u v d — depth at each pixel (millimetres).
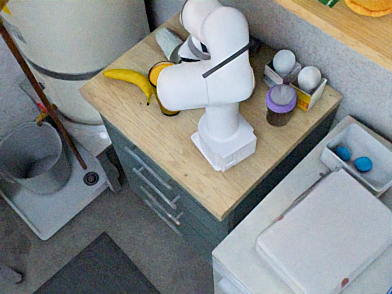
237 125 1148
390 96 1165
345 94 1284
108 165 1929
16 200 2115
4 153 2001
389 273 1072
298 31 1251
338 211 1044
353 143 1232
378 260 1087
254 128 1254
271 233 1028
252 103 1293
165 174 1399
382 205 1045
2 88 1979
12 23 1414
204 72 789
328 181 1080
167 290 1917
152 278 1944
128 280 1942
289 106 1159
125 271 1960
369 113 1265
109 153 2246
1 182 2164
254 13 1339
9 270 1847
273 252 1007
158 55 1396
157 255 1990
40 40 1423
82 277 1959
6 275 1849
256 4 1305
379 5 745
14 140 2037
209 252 1704
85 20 1364
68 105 1745
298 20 1222
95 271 1968
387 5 747
